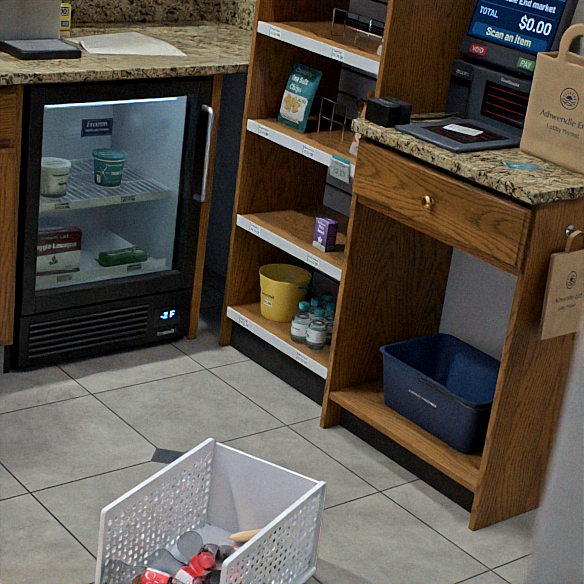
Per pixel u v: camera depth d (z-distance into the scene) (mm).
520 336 3028
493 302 3597
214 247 4673
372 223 3447
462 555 3102
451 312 3735
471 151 3114
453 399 3276
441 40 3394
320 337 3769
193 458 2942
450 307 3735
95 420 3526
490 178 2943
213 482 3049
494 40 3321
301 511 2824
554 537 238
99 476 3252
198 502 3029
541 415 3205
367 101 3280
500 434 3125
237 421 3615
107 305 3833
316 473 3392
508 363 3038
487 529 3227
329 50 3463
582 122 3010
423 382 3355
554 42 3179
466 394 3599
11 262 3584
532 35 3230
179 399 3701
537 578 243
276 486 2958
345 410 3636
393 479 3409
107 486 3212
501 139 3222
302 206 4066
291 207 4039
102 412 3574
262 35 3721
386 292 3583
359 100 3696
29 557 2890
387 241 3509
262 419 3644
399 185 3209
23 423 3464
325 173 4075
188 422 3576
